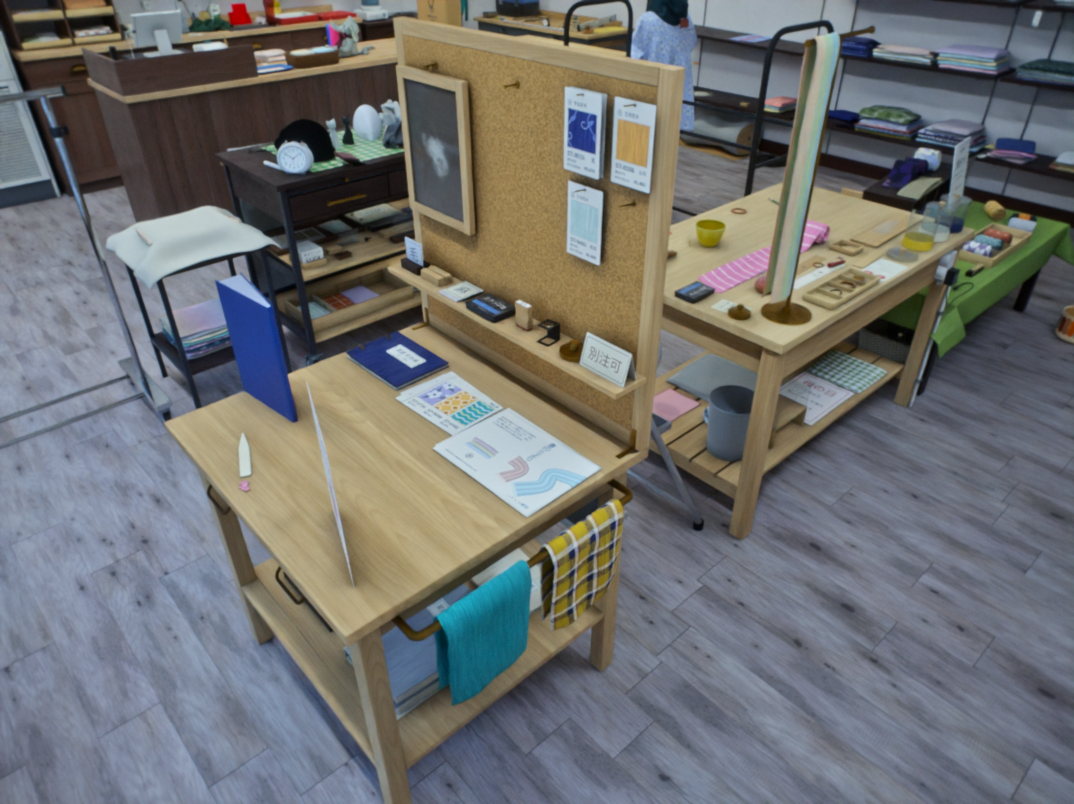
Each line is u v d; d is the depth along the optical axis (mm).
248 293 1609
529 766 1805
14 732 1882
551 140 1454
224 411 1743
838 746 1844
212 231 2813
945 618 2166
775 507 2557
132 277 2989
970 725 1890
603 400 1639
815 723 1895
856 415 3002
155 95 3779
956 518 2510
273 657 2063
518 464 1572
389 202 3689
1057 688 1976
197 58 3843
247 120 4145
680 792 1752
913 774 1786
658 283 1399
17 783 1774
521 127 1503
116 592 2256
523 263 1667
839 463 2751
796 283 2296
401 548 1379
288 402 1675
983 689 1974
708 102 5809
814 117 1763
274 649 2085
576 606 1554
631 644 2095
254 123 4177
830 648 2082
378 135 3242
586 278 1530
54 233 4620
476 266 1808
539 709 1930
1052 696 1957
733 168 5653
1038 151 4633
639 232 1374
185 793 1753
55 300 3865
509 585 1369
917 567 2329
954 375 3246
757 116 3204
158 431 2926
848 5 5131
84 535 2455
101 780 1779
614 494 1672
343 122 3112
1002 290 3164
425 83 1644
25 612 2194
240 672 2024
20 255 4343
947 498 2592
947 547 2400
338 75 4386
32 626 2152
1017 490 2625
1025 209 4794
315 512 1459
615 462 1584
